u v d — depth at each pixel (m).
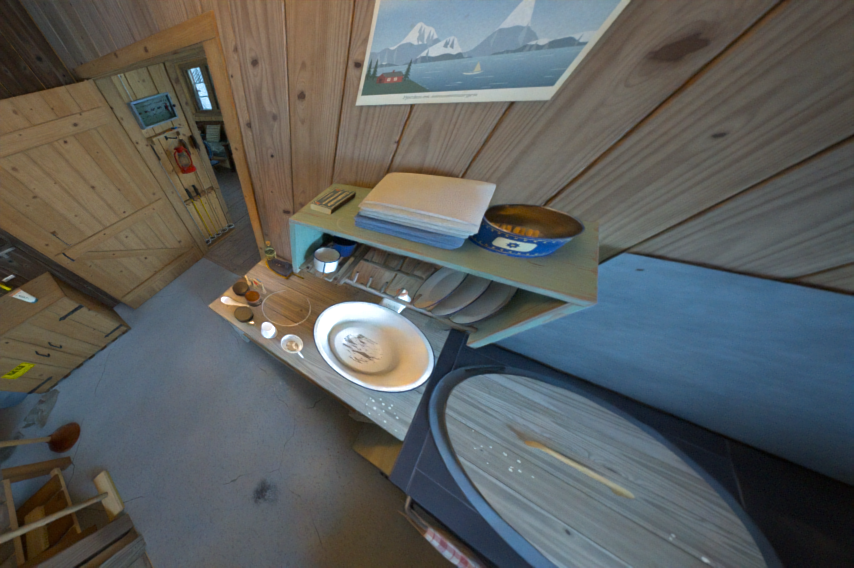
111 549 0.959
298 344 0.943
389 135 0.553
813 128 0.276
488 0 0.340
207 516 1.098
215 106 4.256
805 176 0.300
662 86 0.312
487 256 0.435
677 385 0.565
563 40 0.328
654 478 0.554
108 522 1.142
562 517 0.537
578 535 0.516
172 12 0.649
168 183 1.821
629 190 0.395
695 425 0.636
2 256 1.429
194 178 2.179
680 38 0.283
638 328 0.524
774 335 0.406
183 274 2.402
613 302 0.515
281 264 1.249
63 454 1.392
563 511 0.542
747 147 0.308
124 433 1.417
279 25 0.520
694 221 0.379
